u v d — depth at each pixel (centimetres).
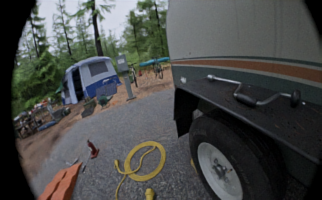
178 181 71.1
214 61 52.0
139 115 185.9
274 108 18.8
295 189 33.2
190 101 73.9
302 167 17.4
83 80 398.5
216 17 40.2
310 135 9.1
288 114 15.4
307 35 12.2
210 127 38.6
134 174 80.3
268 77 27.3
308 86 15.2
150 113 184.9
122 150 111.4
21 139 165.4
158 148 107.4
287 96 17.5
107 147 118.6
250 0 23.4
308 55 13.5
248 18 27.0
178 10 66.8
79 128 179.6
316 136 8.2
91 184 71.0
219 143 34.1
